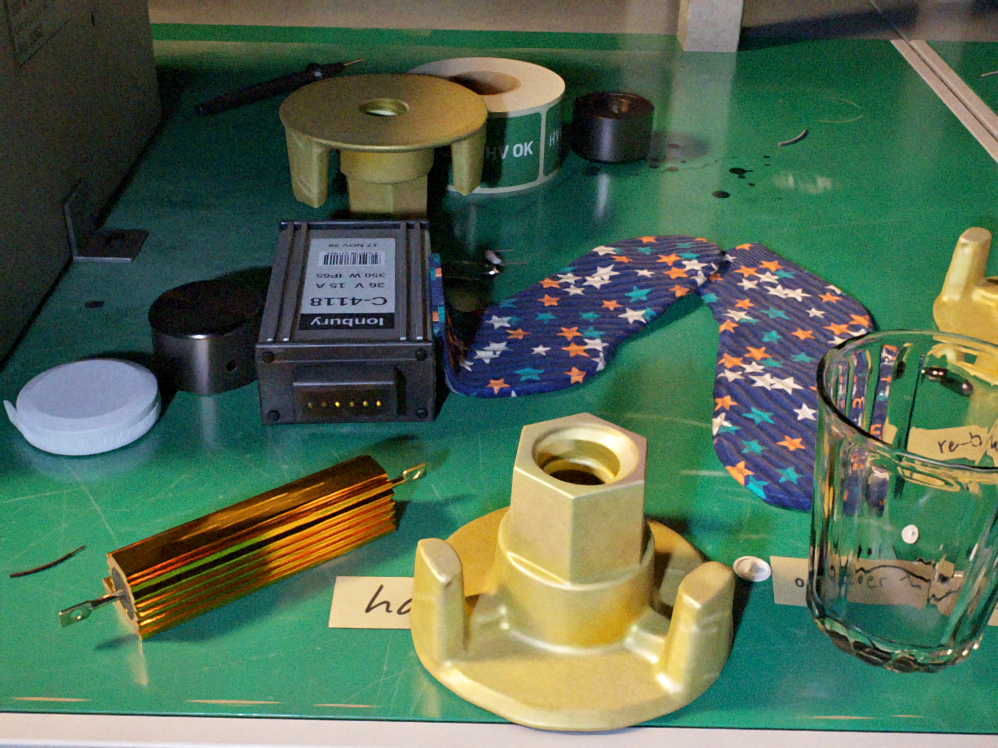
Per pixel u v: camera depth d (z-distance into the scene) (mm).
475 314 530
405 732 340
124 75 651
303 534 390
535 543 350
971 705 353
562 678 350
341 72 816
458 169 579
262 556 382
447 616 348
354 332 461
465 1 970
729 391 479
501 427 467
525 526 350
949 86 820
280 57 840
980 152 715
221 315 479
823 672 363
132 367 474
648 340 525
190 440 456
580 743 338
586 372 495
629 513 343
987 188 671
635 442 355
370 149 547
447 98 600
